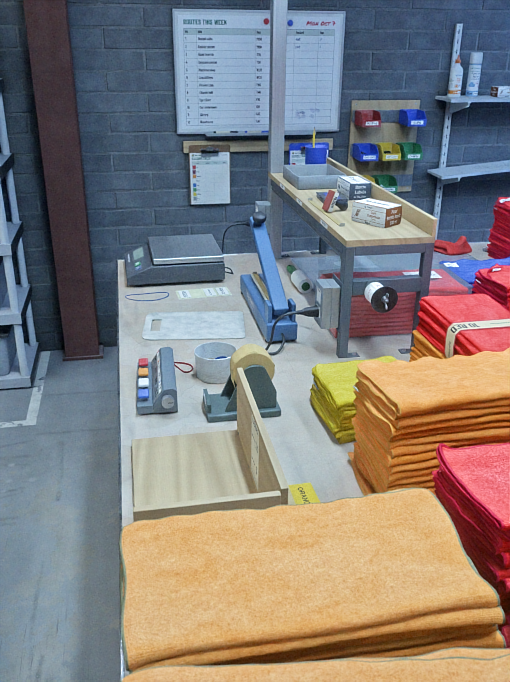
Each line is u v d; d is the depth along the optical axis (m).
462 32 3.712
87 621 2.168
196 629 0.685
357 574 0.752
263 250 2.055
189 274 2.352
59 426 3.246
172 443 1.416
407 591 0.733
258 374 1.512
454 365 1.289
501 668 0.642
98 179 3.669
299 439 1.467
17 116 3.467
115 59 3.446
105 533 2.551
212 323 2.044
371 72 3.711
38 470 2.917
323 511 0.843
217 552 0.778
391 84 3.756
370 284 1.742
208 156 3.691
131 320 2.072
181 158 3.706
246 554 0.776
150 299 2.238
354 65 3.676
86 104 3.505
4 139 3.443
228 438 1.435
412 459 1.174
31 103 3.455
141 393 1.557
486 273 1.936
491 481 0.921
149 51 3.459
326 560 0.771
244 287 2.218
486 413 1.178
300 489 1.304
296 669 0.642
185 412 1.568
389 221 1.809
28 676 1.980
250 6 3.464
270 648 0.687
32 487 2.807
